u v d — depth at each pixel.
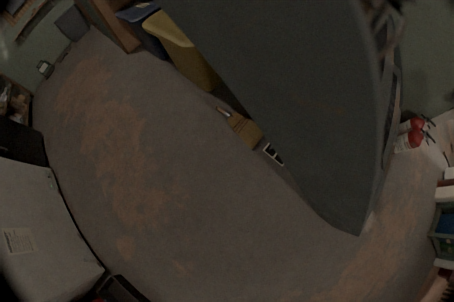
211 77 0.725
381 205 0.661
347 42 0.086
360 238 0.619
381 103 0.115
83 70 0.967
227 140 0.775
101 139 0.784
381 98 0.113
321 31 0.096
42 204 0.434
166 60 0.920
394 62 0.481
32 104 0.938
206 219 0.680
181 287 0.574
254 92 0.261
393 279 0.473
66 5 0.696
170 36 0.451
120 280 0.514
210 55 0.255
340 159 0.218
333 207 0.418
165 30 0.463
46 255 0.253
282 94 0.211
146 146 0.770
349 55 0.094
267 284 0.582
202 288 0.577
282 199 0.700
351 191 0.259
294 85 0.178
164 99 0.840
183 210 0.690
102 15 0.551
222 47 0.212
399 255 0.534
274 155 0.753
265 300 0.551
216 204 0.698
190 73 0.740
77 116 0.835
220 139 0.776
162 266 0.606
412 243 0.539
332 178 0.287
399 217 0.623
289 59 0.150
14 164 0.317
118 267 0.582
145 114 0.818
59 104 0.883
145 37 0.698
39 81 1.003
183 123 0.800
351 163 0.201
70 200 0.673
